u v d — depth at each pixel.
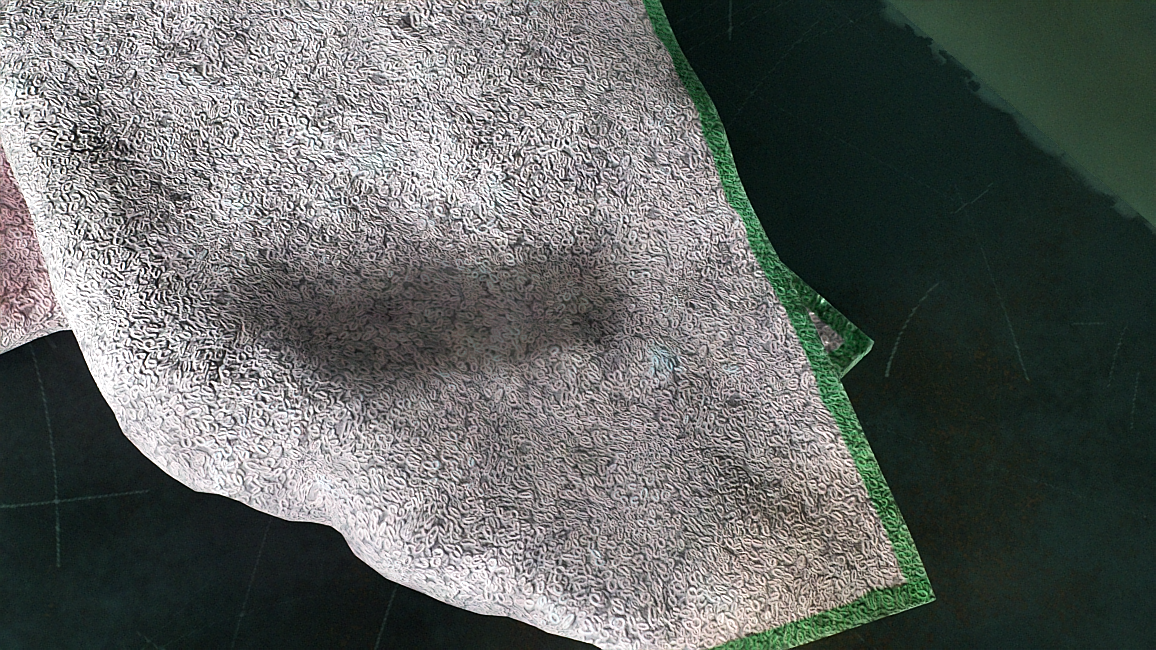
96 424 0.349
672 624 0.317
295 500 0.321
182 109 0.356
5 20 0.362
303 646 0.326
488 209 0.358
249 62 0.363
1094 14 0.464
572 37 0.375
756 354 0.351
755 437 0.341
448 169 0.359
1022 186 0.383
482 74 0.366
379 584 0.333
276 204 0.349
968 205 0.381
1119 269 0.373
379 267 0.346
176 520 0.339
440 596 0.322
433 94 0.363
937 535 0.340
